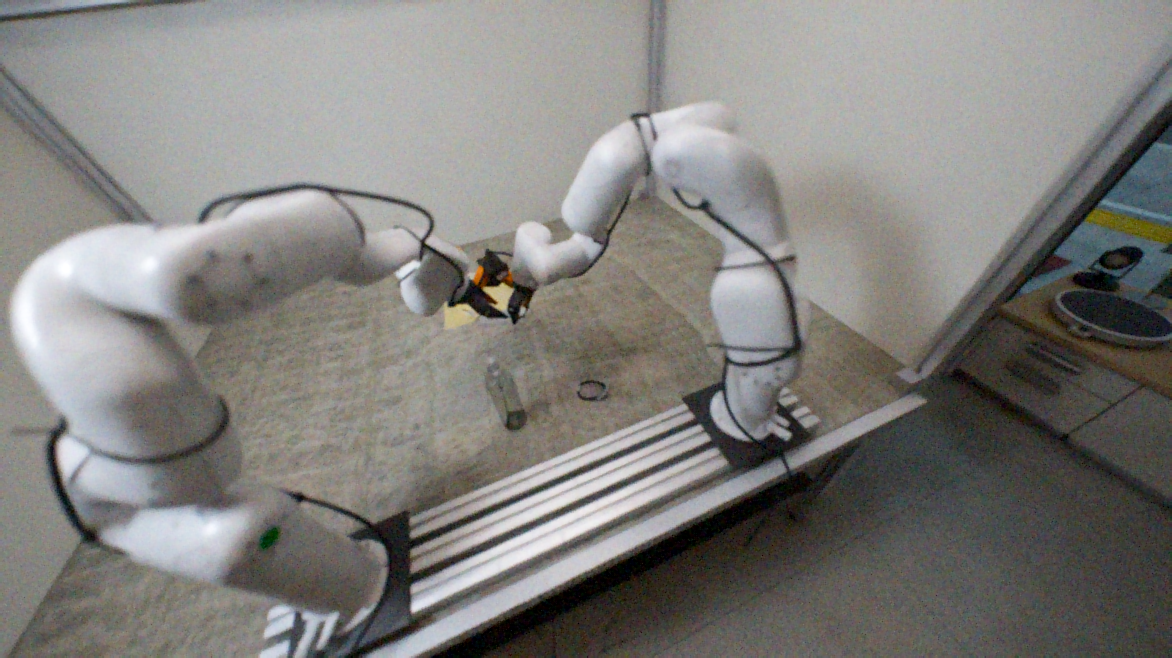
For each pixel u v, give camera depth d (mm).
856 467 1513
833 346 915
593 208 566
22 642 614
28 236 818
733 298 452
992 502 1368
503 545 615
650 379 896
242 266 306
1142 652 1048
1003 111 578
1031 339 1455
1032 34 528
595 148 515
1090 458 1447
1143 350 1285
